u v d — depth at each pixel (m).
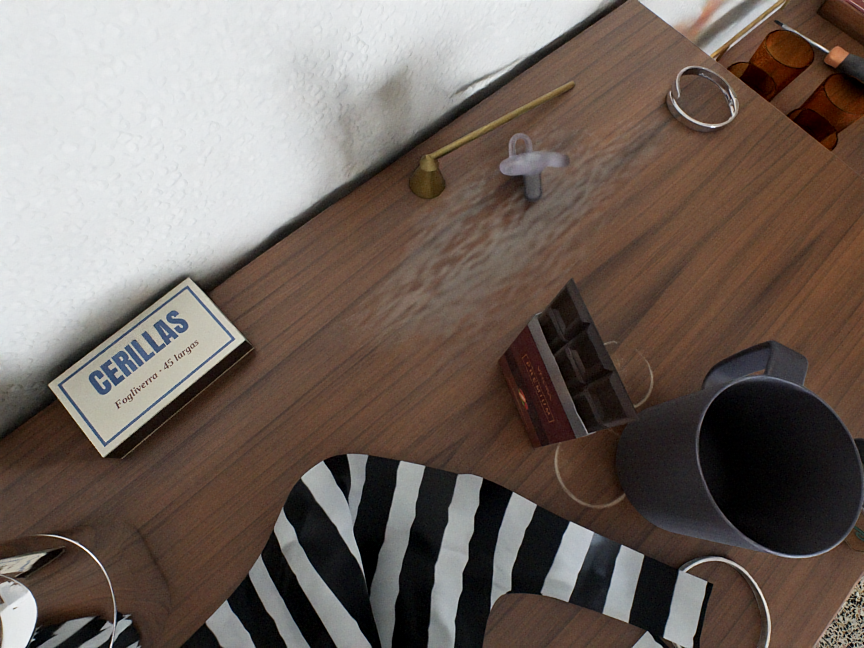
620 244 0.383
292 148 0.314
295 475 0.313
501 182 0.395
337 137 0.338
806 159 0.423
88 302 0.289
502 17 0.367
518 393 0.320
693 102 0.436
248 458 0.315
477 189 0.392
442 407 0.333
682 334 0.362
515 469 0.323
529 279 0.369
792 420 0.261
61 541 0.235
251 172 0.304
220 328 0.319
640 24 0.465
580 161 0.407
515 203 0.390
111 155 0.227
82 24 0.178
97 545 0.249
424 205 0.384
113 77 0.201
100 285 0.285
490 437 0.329
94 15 0.179
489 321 0.356
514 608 0.296
